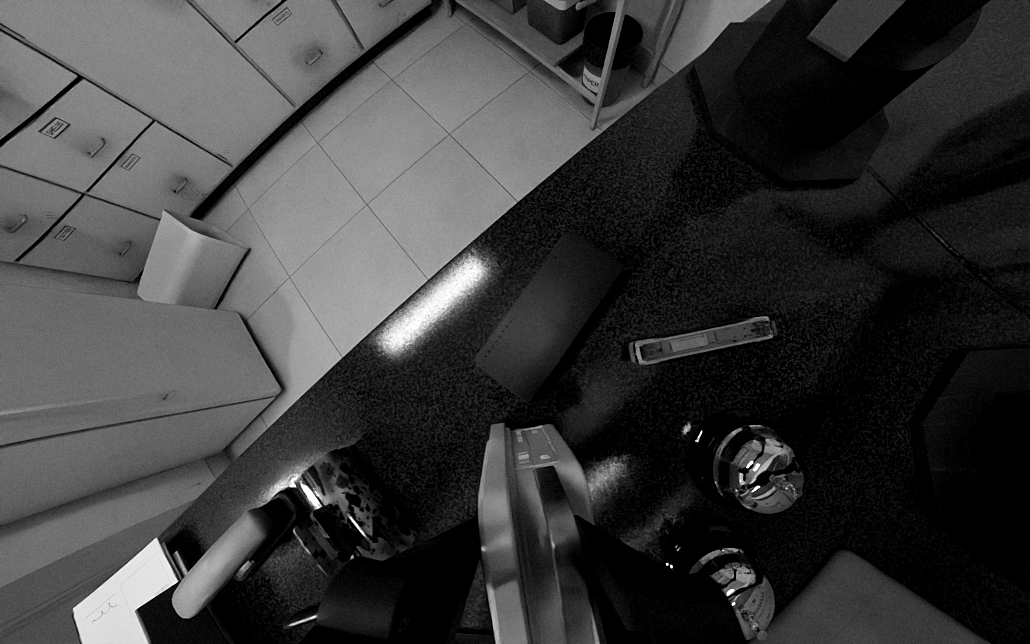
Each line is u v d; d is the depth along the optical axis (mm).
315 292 1291
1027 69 210
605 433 210
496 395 222
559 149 1261
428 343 232
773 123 211
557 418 215
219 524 231
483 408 221
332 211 1339
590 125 1240
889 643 130
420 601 60
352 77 1445
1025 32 214
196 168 1204
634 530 199
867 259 204
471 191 1276
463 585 86
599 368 217
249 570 214
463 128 1325
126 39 778
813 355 201
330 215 1337
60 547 669
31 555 637
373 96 1409
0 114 738
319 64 1251
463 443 219
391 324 238
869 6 131
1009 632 162
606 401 213
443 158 1313
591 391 215
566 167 240
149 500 877
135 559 217
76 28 714
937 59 139
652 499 200
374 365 235
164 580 212
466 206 1269
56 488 646
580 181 238
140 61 829
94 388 620
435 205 1285
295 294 1302
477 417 221
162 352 842
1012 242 192
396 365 233
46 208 913
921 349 190
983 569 167
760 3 744
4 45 680
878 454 185
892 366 192
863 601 147
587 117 1270
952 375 178
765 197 220
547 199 238
